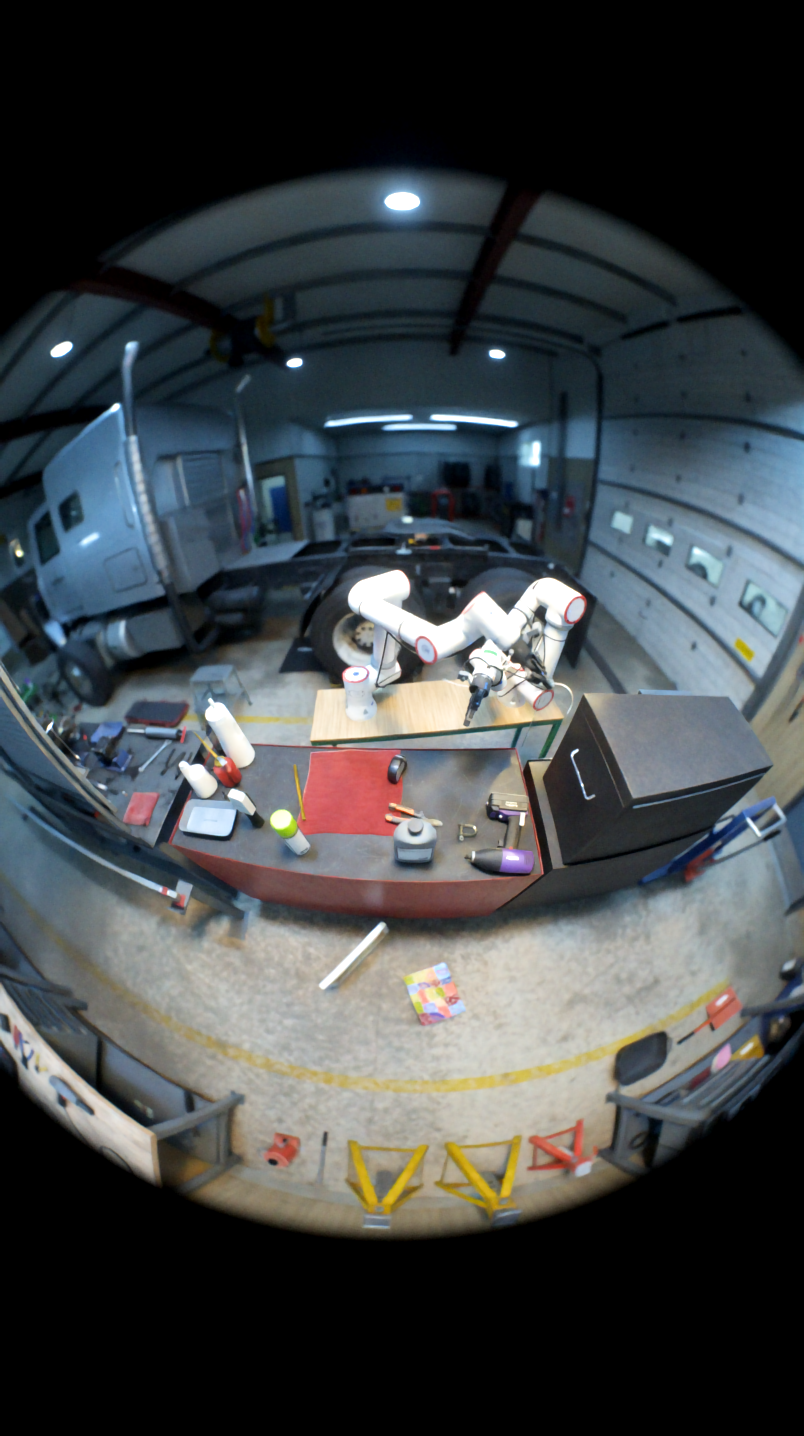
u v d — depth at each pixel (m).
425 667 3.242
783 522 0.771
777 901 0.732
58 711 3.053
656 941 1.074
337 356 3.996
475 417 5.979
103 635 2.758
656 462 2.245
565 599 0.928
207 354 1.996
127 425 1.197
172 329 1.350
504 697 1.420
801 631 0.904
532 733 2.495
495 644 0.747
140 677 3.489
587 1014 0.878
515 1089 0.614
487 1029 0.953
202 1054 0.717
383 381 4.508
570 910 1.405
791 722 1.084
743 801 1.567
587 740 0.782
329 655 2.771
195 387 3.776
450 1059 0.838
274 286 1.225
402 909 1.184
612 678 3.004
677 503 2.148
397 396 4.779
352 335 3.310
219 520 3.057
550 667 1.127
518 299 1.553
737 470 1.062
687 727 0.672
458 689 1.533
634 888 1.397
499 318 2.270
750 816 0.759
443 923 1.467
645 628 3.379
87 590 2.289
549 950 1.248
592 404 3.054
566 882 0.985
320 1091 0.674
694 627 2.399
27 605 3.277
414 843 0.742
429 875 0.845
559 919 1.379
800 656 0.952
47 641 3.410
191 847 0.895
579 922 1.334
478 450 9.098
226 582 3.069
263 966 1.251
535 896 1.129
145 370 2.110
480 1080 0.705
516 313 2.002
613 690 2.851
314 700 2.933
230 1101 0.461
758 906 0.831
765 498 0.872
